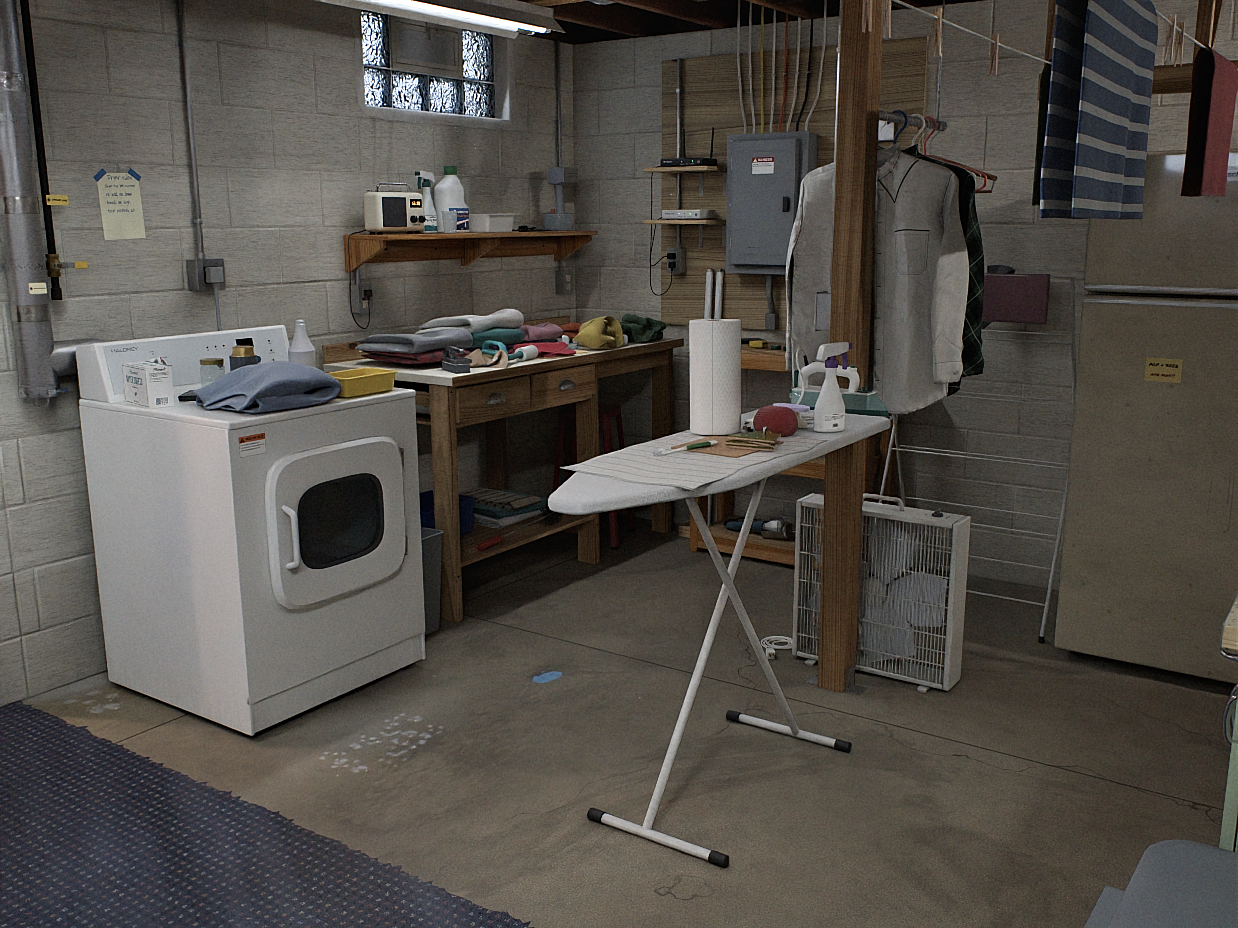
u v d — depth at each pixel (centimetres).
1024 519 446.9
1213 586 344.0
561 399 445.1
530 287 522.1
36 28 326.0
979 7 422.1
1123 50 180.2
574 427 522.5
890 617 358.5
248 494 305.4
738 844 266.2
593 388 461.8
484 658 378.5
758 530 483.5
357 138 427.7
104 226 349.7
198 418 304.2
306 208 412.1
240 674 314.1
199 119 372.3
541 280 527.6
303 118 406.3
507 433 520.7
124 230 355.2
